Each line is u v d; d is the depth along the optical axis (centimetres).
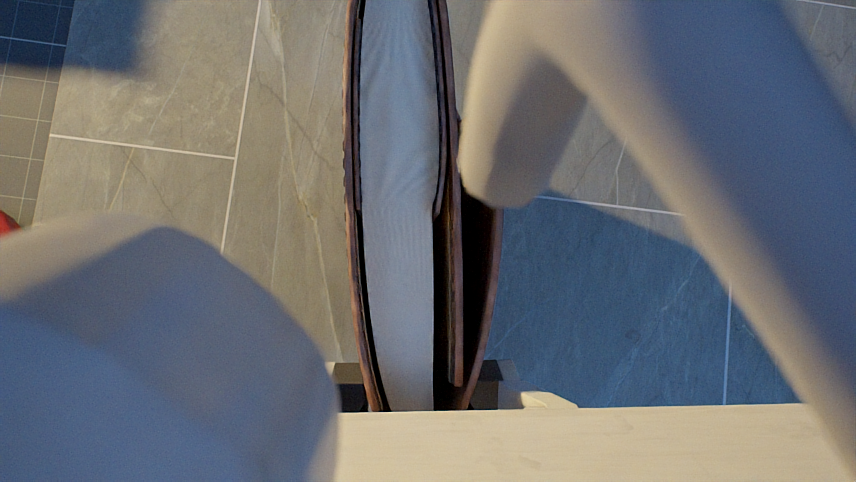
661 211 40.7
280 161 38.8
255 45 39.5
